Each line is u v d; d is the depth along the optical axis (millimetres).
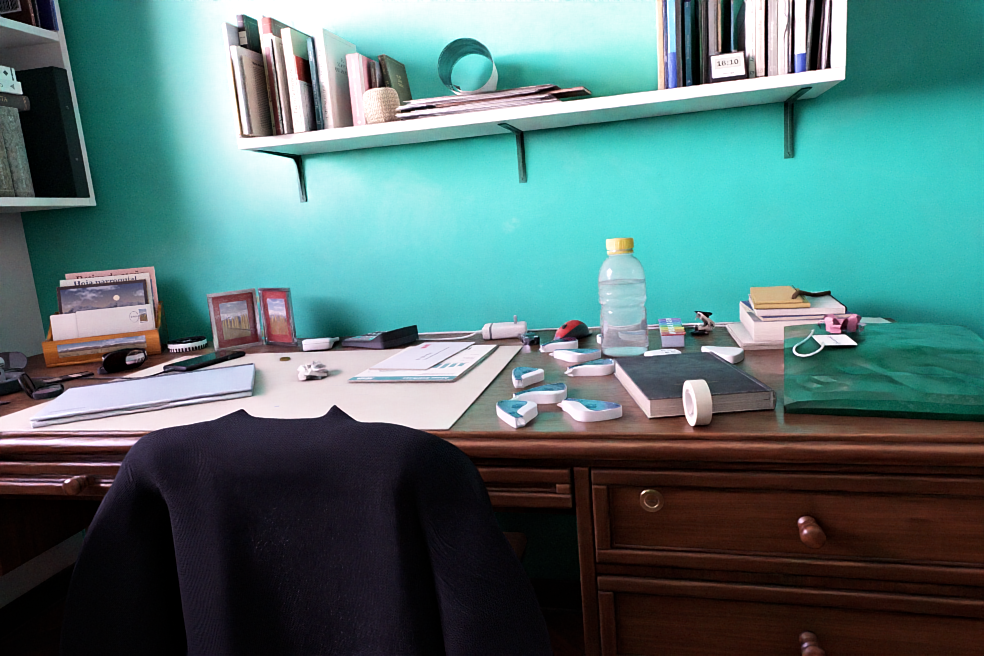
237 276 1801
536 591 1747
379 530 698
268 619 767
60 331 1653
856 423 816
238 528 745
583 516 879
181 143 1769
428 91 1592
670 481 840
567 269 1590
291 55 1409
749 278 1498
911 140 1379
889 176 1400
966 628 796
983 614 783
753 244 1484
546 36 1508
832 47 1192
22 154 1644
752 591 841
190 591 769
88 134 1829
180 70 1732
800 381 899
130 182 1826
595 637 906
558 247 1585
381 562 701
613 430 857
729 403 889
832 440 788
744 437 811
